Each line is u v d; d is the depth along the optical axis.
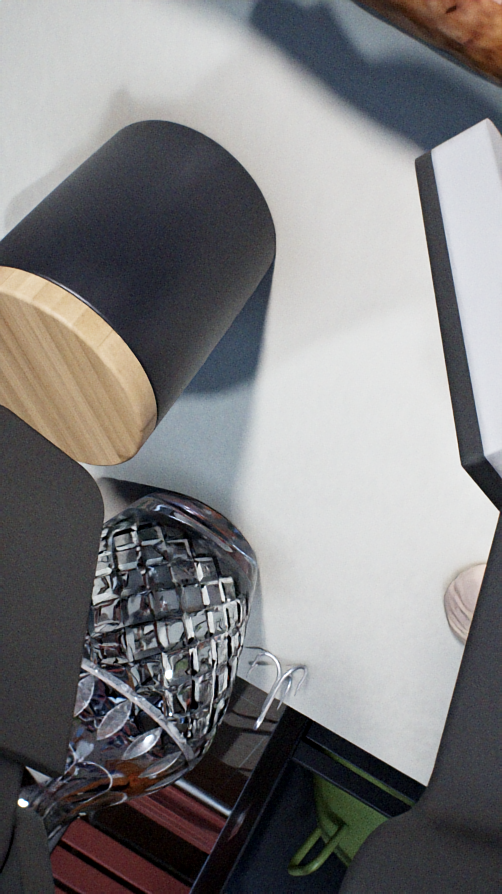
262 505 0.505
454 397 0.063
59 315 0.283
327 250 0.351
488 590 0.052
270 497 0.496
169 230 0.312
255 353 0.415
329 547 0.504
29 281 0.287
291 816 1.655
